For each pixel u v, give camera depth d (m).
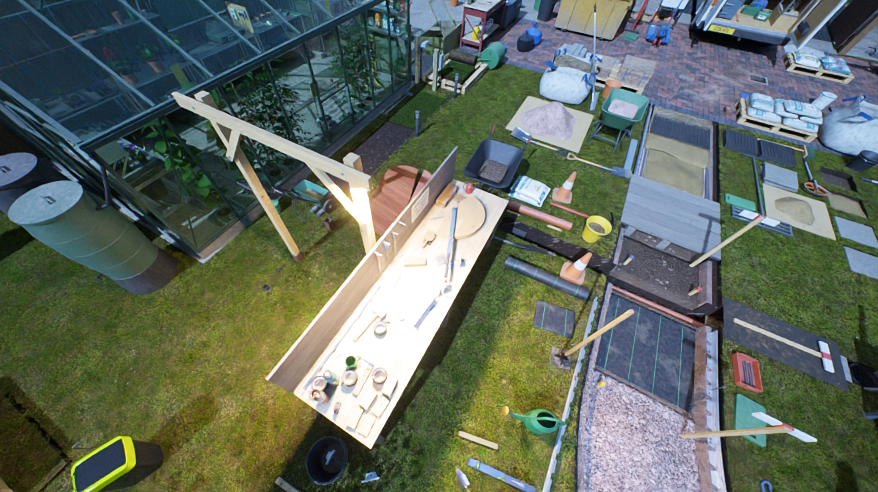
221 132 2.240
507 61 7.067
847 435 2.853
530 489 2.537
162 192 3.839
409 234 2.928
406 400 2.912
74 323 3.234
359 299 2.506
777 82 6.900
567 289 3.530
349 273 3.692
